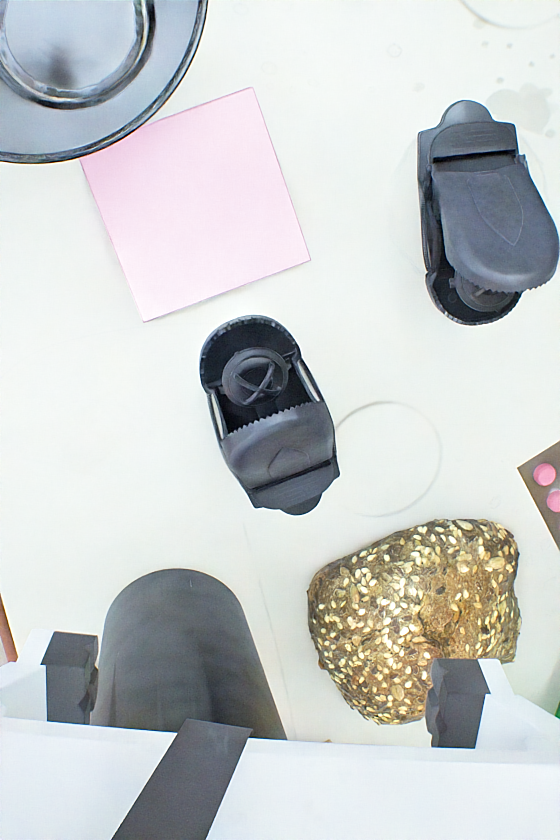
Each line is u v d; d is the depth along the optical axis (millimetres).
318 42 377
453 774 149
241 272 395
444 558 437
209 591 428
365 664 437
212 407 418
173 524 440
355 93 386
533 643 493
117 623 414
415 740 504
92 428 418
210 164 378
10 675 182
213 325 411
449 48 385
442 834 135
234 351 414
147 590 426
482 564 440
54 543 434
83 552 438
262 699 360
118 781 142
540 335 434
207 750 148
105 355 408
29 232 386
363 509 451
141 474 429
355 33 378
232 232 388
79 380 410
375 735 498
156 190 378
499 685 194
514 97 396
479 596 440
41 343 402
